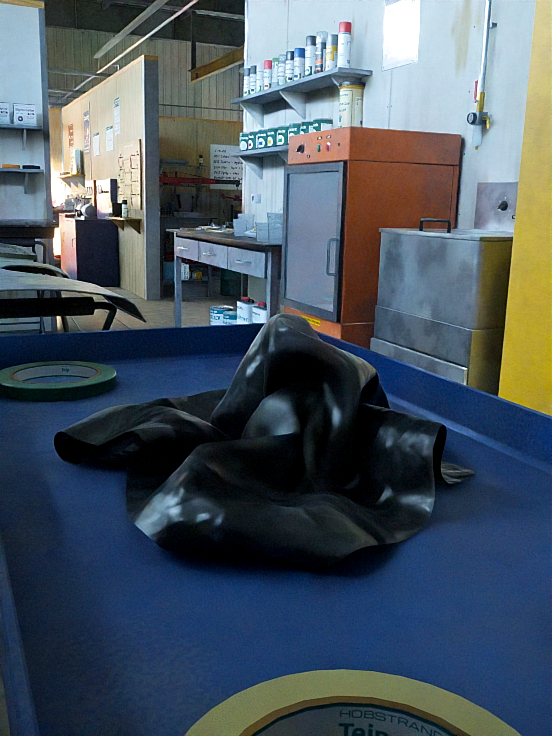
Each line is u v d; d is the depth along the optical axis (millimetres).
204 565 354
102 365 716
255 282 5250
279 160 4751
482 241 2277
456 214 3166
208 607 318
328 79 3852
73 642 291
